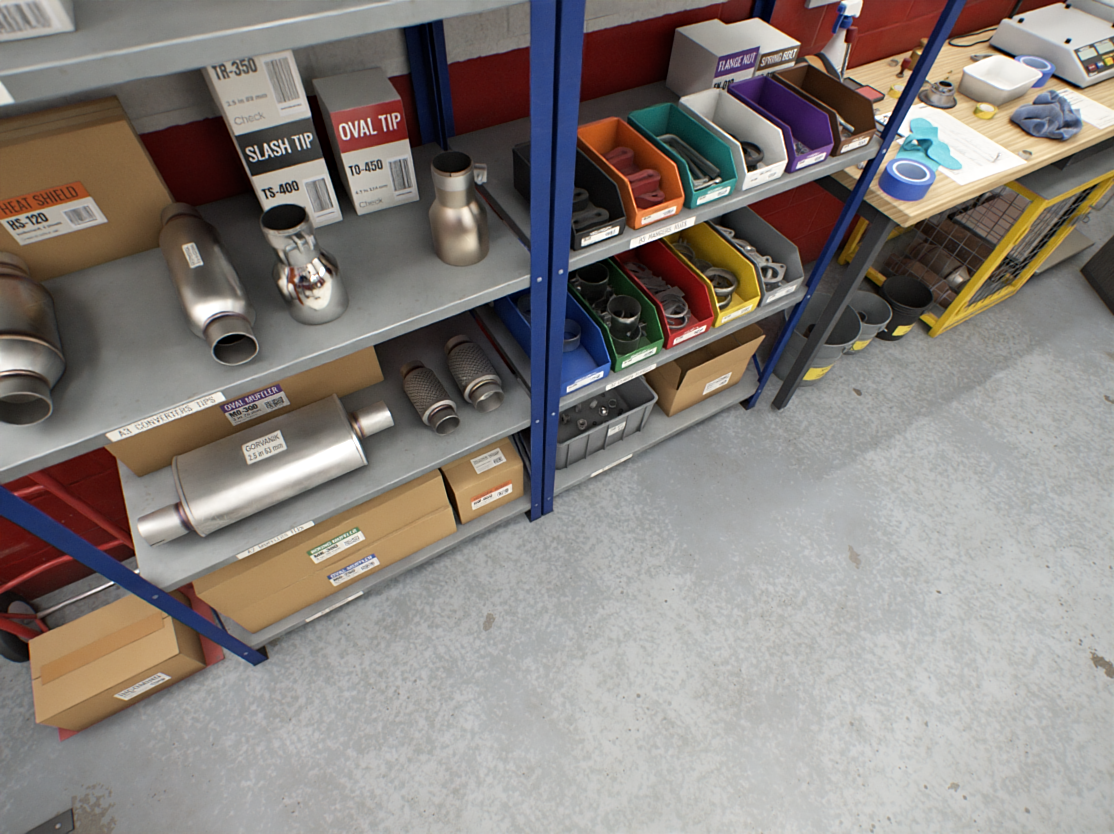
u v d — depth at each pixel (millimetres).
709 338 1621
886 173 1461
